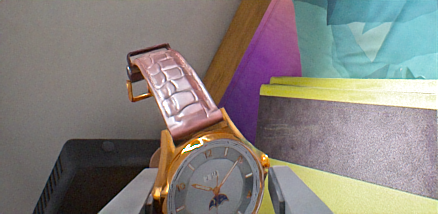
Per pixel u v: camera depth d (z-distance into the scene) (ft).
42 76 1.241
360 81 0.998
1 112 1.215
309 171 0.976
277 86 1.123
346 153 0.914
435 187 0.755
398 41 1.011
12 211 1.379
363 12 1.110
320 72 1.167
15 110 1.237
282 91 1.105
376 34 1.062
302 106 1.041
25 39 1.166
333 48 1.154
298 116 1.043
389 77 1.004
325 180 0.937
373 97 0.899
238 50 1.474
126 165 1.222
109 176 1.200
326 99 0.992
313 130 0.997
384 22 1.054
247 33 1.460
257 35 1.413
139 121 1.531
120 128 1.494
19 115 1.251
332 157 0.939
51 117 1.315
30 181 1.370
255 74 1.370
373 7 1.090
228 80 1.473
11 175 1.321
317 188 0.947
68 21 1.215
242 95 1.392
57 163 1.169
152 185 0.450
